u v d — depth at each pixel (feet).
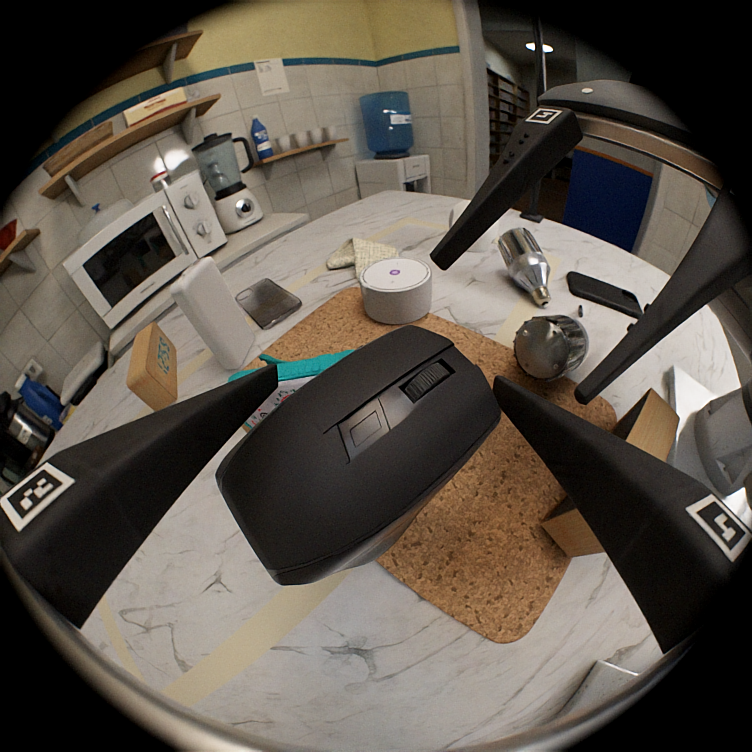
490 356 0.964
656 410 0.459
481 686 0.358
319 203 4.092
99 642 0.371
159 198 1.518
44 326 1.638
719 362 0.693
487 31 2.473
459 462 0.274
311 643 0.494
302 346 1.149
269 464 0.267
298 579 0.242
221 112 1.984
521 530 0.594
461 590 0.533
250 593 0.588
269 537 0.244
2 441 1.119
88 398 1.310
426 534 0.640
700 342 0.805
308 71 2.220
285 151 2.823
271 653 0.473
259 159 2.699
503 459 0.726
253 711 0.337
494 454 0.741
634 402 0.736
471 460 0.744
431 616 0.512
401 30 1.814
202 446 0.186
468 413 0.287
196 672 0.402
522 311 1.109
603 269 1.288
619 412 0.731
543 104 0.207
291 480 0.254
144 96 1.089
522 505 0.634
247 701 0.359
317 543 0.240
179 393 1.127
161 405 1.050
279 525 0.244
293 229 2.488
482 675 0.379
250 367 1.125
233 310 1.056
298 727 0.312
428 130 3.522
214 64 1.342
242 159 2.689
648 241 2.270
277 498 0.251
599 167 4.134
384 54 2.422
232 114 2.107
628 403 0.741
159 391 1.004
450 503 0.680
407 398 0.287
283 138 2.640
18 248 0.827
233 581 0.611
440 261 0.321
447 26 1.456
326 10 1.306
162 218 1.650
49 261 1.383
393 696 0.378
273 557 0.242
